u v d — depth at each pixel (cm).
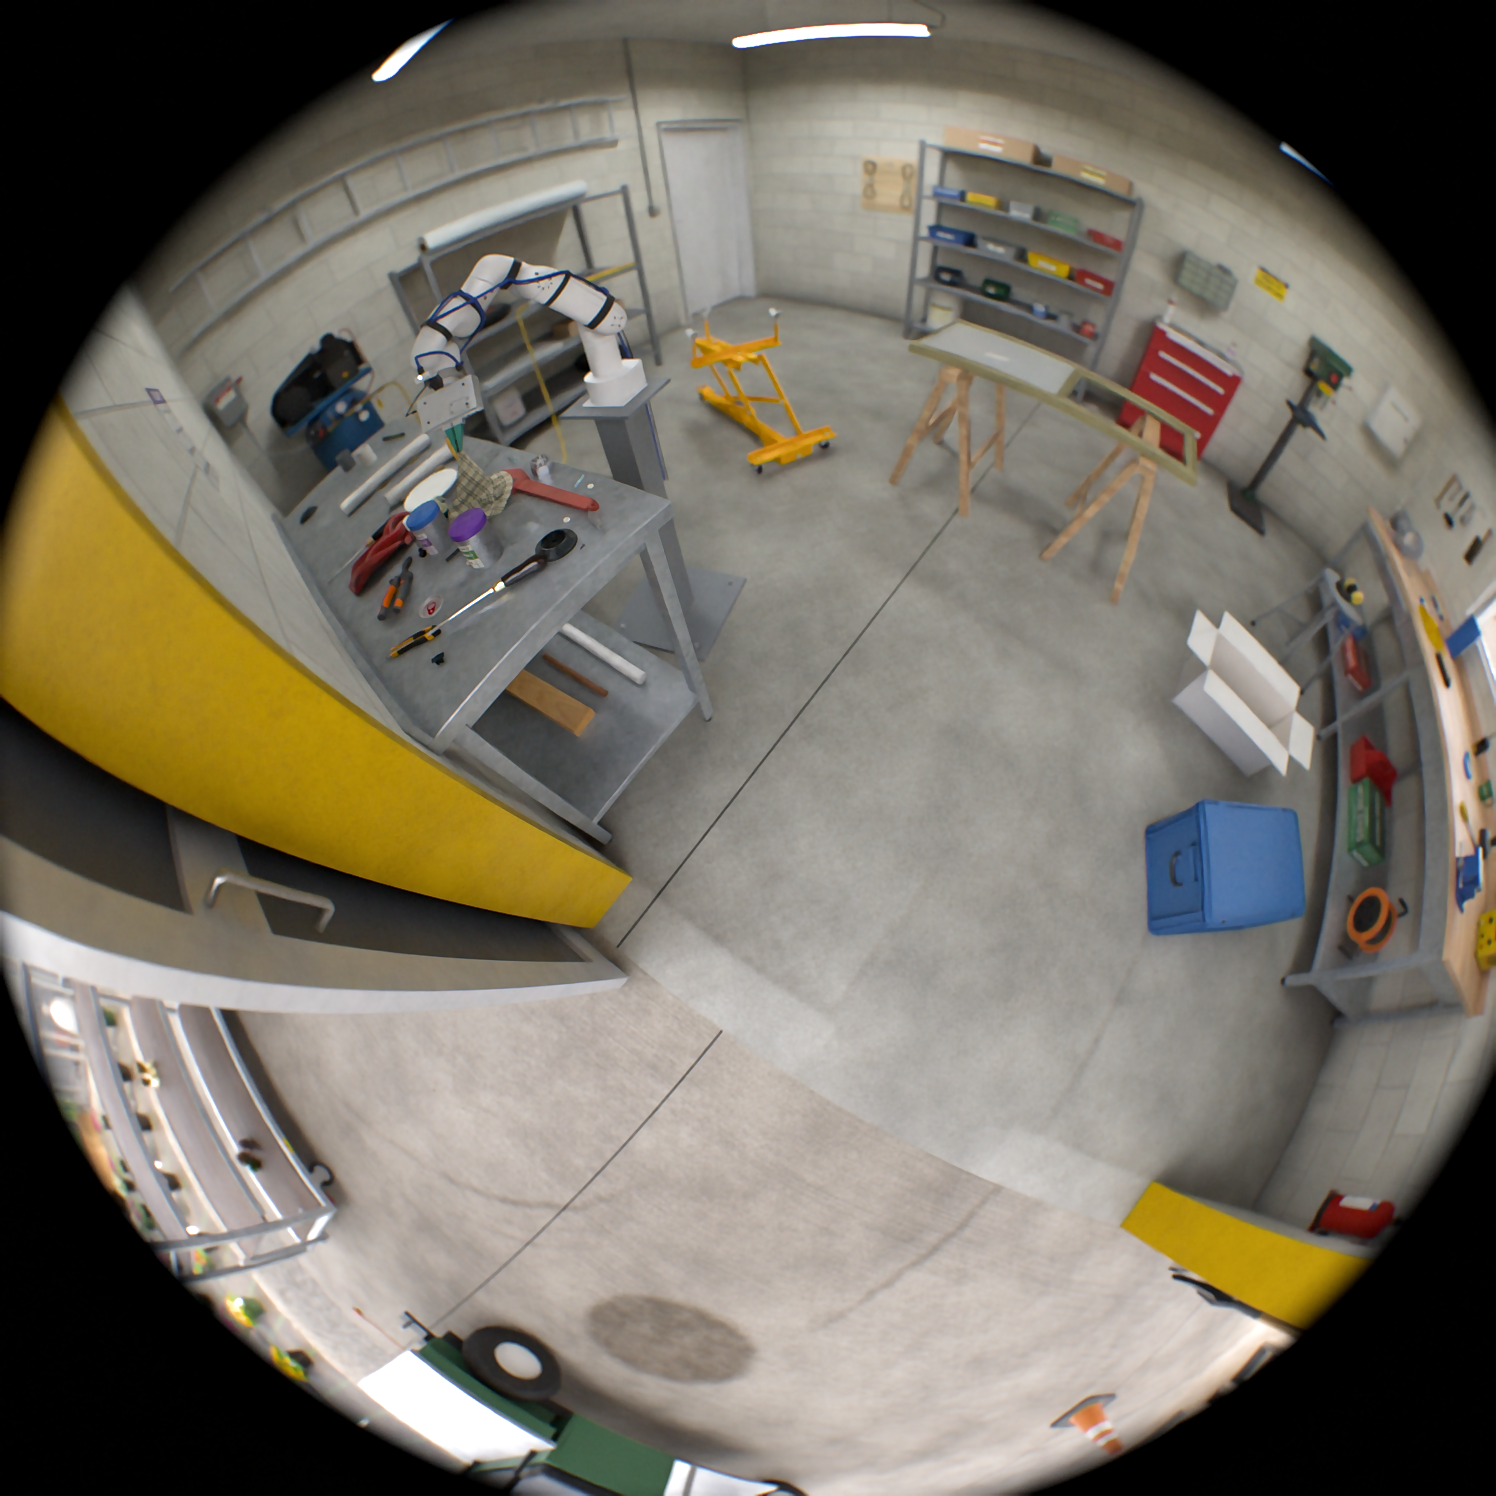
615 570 89.7
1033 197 153.7
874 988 131.4
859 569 191.8
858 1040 125.4
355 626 80.7
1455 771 48.2
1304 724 124.5
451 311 54.8
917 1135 111.6
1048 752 157.1
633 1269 92.5
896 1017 127.4
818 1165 109.7
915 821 150.6
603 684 152.3
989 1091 115.2
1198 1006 115.1
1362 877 102.0
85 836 11.4
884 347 289.0
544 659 156.6
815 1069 122.6
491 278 56.4
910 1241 95.1
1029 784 153.0
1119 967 125.8
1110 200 120.3
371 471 110.7
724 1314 84.1
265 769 34.6
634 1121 116.8
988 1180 102.1
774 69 108.1
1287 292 80.7
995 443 208.1
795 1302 86.3
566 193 142.2
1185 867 117.1
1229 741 146.7
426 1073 119.9
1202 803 113.7
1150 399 215.5
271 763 35.1
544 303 64.1
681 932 140.6
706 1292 88.8
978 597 184.6
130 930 12.6
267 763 34.6
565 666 153.6
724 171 221.3
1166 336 168.3
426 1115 113.0
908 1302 82.9
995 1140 107.9
